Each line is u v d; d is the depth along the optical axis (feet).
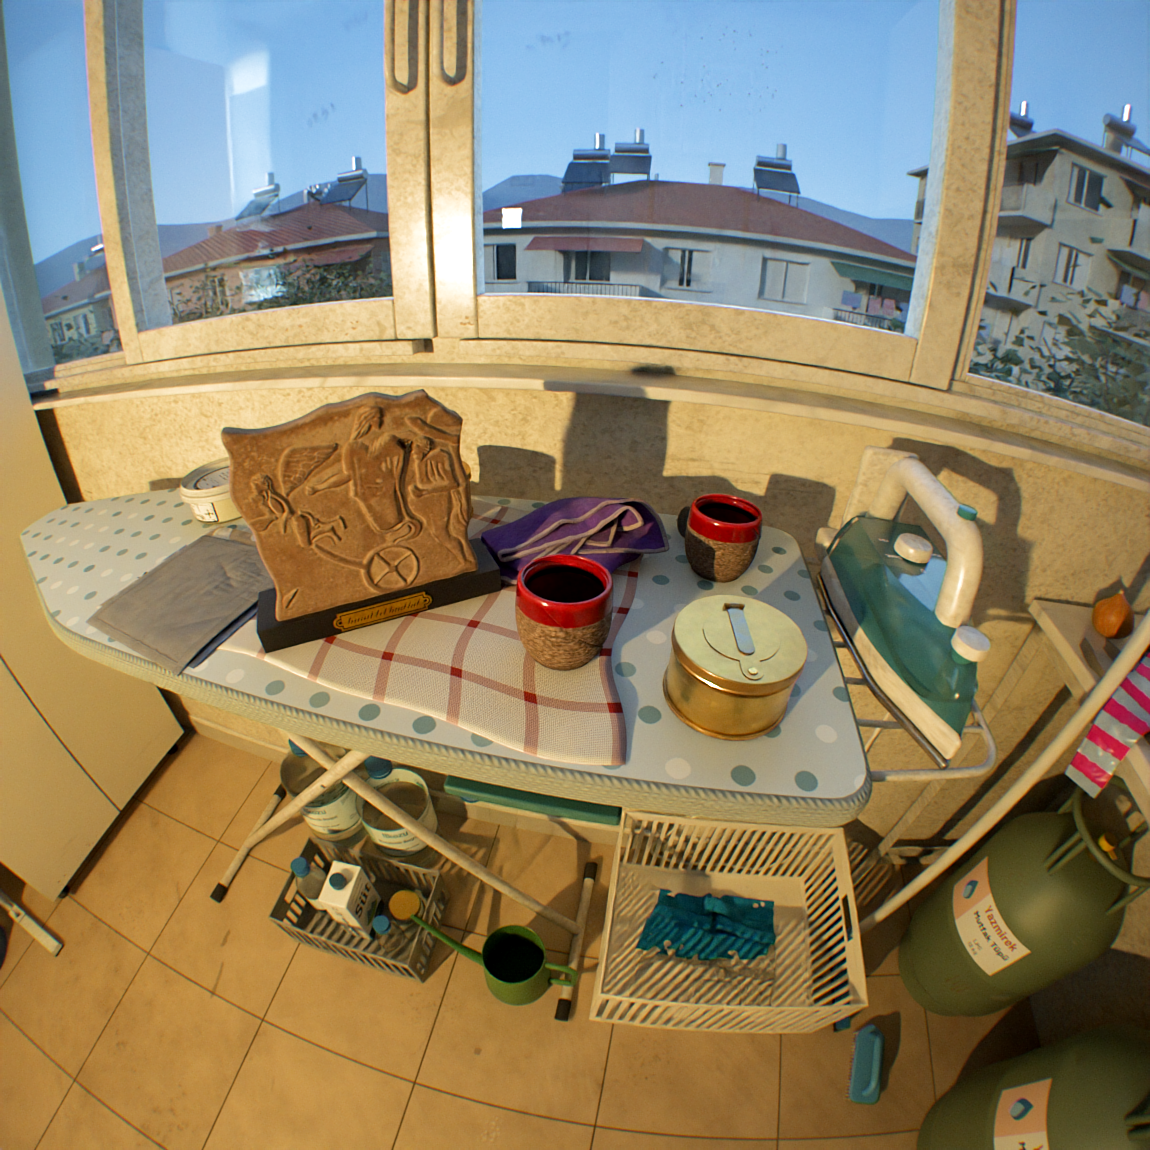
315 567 1.168
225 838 3.407
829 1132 1.774
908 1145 1.589
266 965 2.633
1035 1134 0.942
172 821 3.440
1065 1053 1.134
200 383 2.059
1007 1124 1.100
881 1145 1.633
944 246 1.332
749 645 1.012
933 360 1.554
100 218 1.766
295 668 1.167
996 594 1.974
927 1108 1.745
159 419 2.386
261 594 1.290
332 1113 1.904
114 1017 2.030
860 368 1.645
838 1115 1.851
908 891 2.186
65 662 2.783
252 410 2.248
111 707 3.206
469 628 1.321
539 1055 2.342
